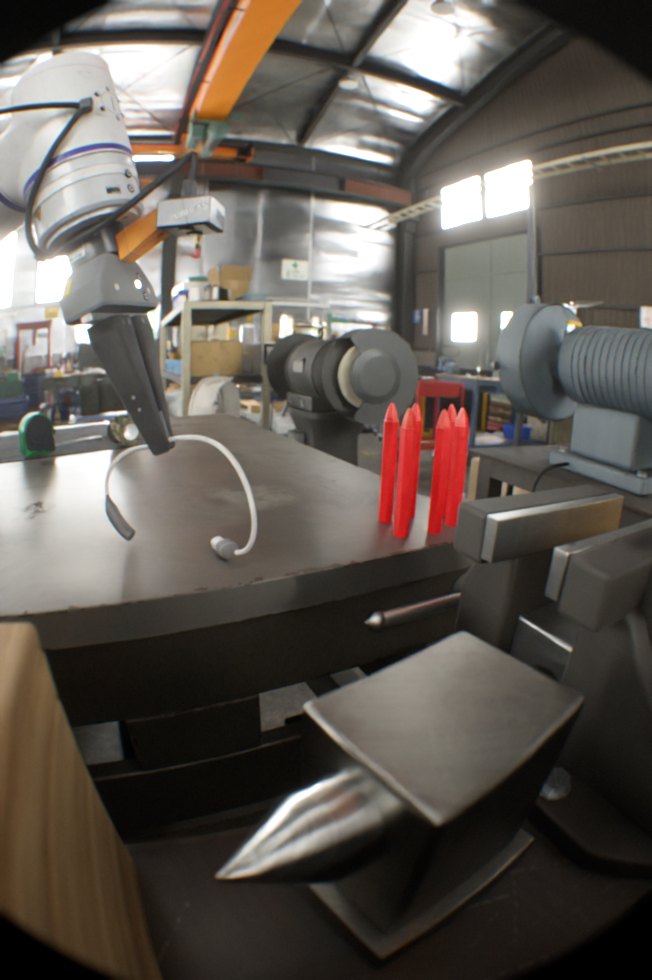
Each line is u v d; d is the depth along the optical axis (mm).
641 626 213
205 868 198
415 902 132
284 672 389
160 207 287
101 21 4087
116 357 317
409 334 11154
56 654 293
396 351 1742
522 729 145
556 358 840
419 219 10341
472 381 4291
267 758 410
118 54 5118
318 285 10341
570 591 222
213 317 3669
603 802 208
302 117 8144
